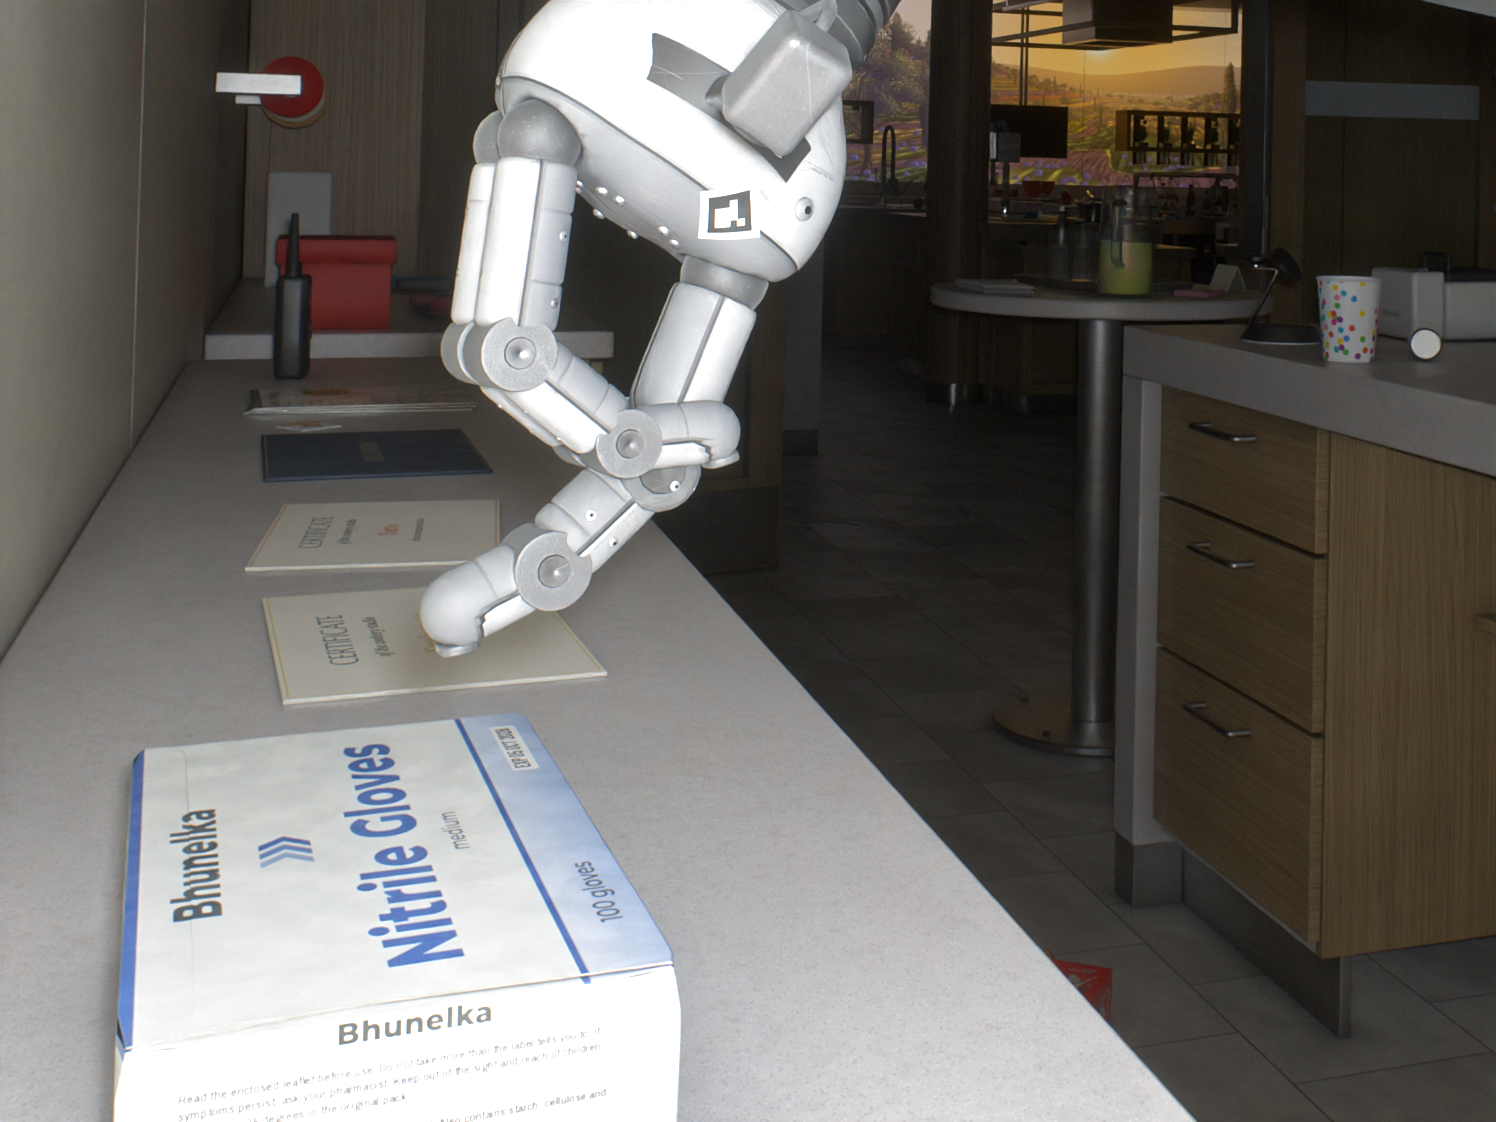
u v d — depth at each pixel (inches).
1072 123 616.42
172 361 78.29
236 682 34.50
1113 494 152.03
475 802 21.05
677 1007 16.93
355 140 148.51
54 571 43.65
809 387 291.72
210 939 17.26
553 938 17.42
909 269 404.92
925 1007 21.82
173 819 20.33
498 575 16.75
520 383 16.47
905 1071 20.27
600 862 19.34
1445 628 99.97
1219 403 108.33
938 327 358.67
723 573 206.07
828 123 18.20
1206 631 109.04
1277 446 101.69
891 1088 19.89
